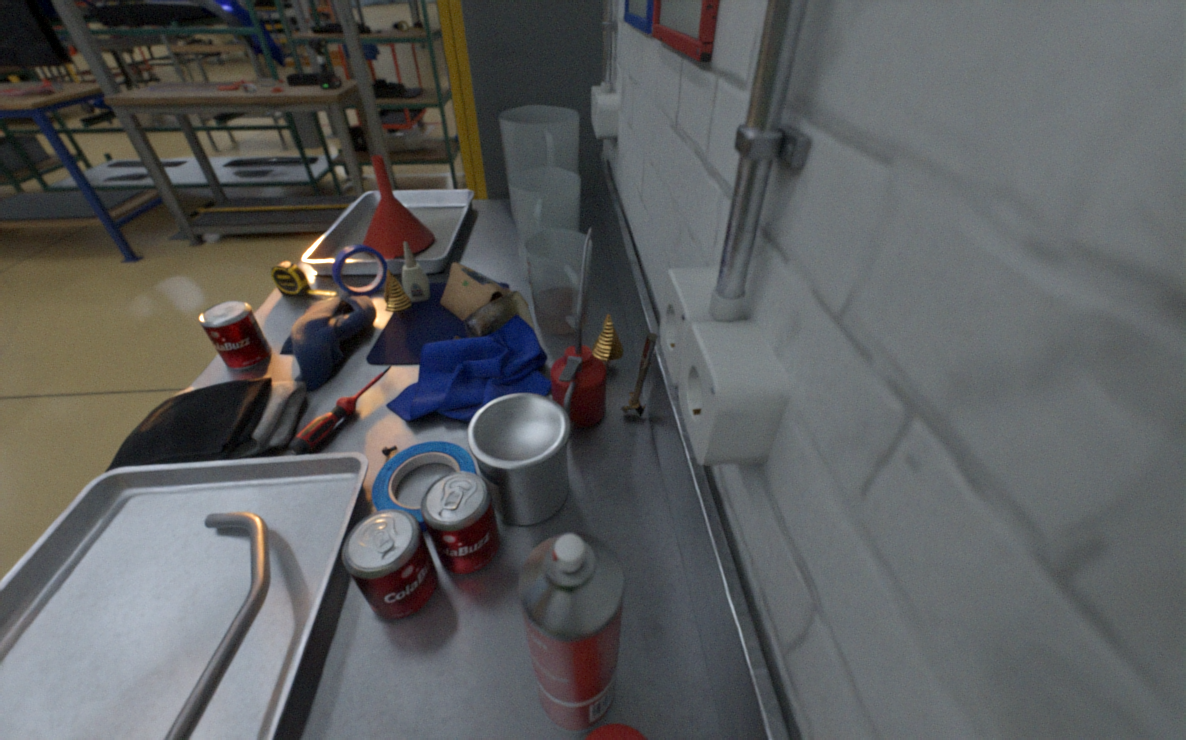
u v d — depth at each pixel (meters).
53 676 0.421
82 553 0.512
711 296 0.345
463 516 0.448
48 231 3.229
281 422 0.642
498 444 0.495
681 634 0.450
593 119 1.112
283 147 4.750
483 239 1.137
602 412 0.662
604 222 1.189
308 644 0.443
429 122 5.713
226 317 0.713
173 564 0.502
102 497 0.554
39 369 2.082
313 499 0.565
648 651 0.439
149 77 7.977
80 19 2.479
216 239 3.129
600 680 0.332
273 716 0.375
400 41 3.075
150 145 2.719
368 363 0.769
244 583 0.486
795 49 0.248
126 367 2.093
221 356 0.741
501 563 0.505
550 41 1.217
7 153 3.385
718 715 0.397
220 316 0.714
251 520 0.510
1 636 0.445
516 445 0.494
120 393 1.961
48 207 2.901
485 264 1.037
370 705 0.406
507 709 0.404
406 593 0.438
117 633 0.449
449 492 0.466
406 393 0.703
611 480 0.589
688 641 0.445
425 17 3.009
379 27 17.345
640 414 0.672
